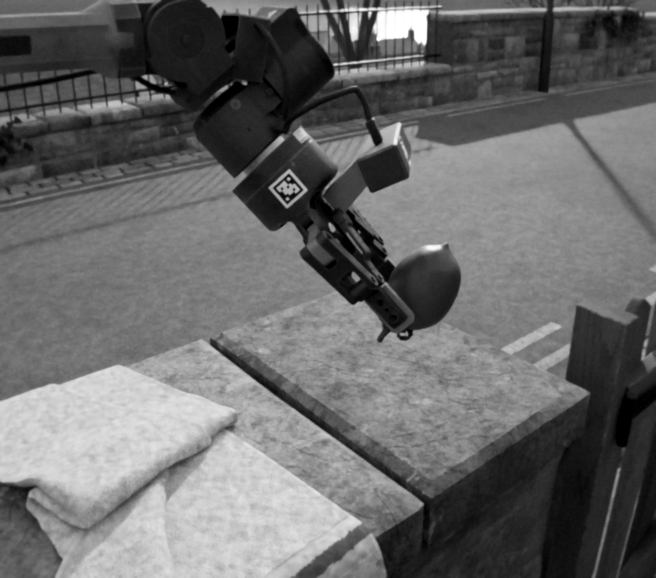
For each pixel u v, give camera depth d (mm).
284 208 521
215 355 890
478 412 767
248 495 643
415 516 640
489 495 730
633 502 1169
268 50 512
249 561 569
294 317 980
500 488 740
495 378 828
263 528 604
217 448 708
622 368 878
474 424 748
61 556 571
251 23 493
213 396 803
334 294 1051
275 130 521
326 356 878
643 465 1139
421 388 813
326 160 535
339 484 663
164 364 868
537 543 910
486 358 871
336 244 500
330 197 541
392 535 626
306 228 526
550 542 916
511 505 819
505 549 849
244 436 733
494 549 826
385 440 725
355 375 838
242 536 595
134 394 797
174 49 466
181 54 470
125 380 826
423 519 673
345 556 585
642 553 1260
